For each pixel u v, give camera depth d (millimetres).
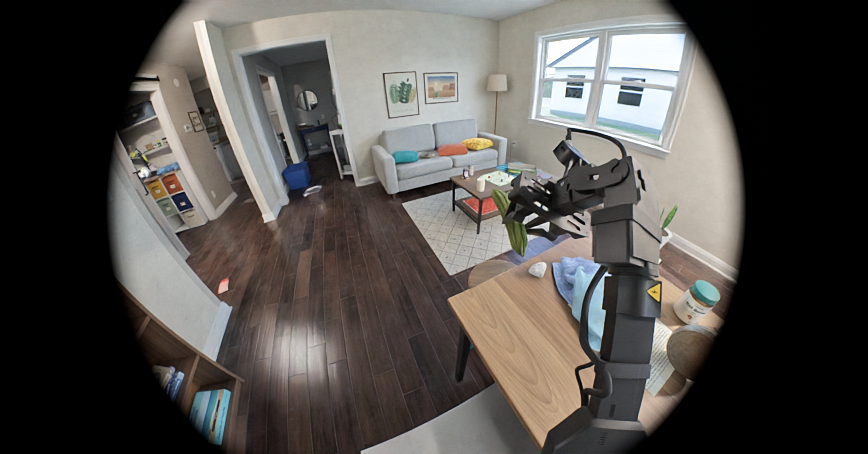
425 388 913
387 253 1841
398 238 2018
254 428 681
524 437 360
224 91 1676
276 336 1154
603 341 148
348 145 2853
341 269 1693
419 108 3015
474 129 3189
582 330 165
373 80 2578
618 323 137
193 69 2349
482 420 409
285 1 1485
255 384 875
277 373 949
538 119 2796
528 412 311
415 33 2465
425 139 2949
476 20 2645
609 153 1989
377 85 2630
